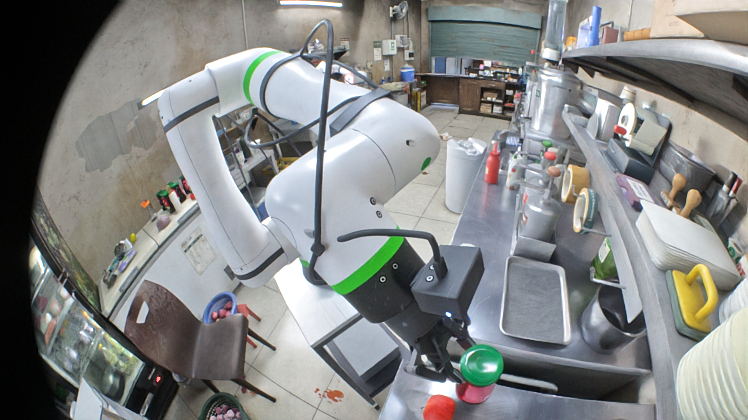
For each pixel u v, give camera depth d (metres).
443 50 4.659
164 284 0.922
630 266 0.293
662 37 0.148
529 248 0.758
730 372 0.080
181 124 0.227
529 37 3.903
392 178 0.258
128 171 0.716
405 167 0.267
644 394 0.495
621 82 0.879
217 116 0.318
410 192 2.637
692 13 0.055
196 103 0.235
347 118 0.253
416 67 4.960
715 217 0.307
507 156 1.377
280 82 0.274
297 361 1.325
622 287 0.295
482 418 0.463
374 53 3.301
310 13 1.746
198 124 0.257
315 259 0.214
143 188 0.904
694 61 0.112
